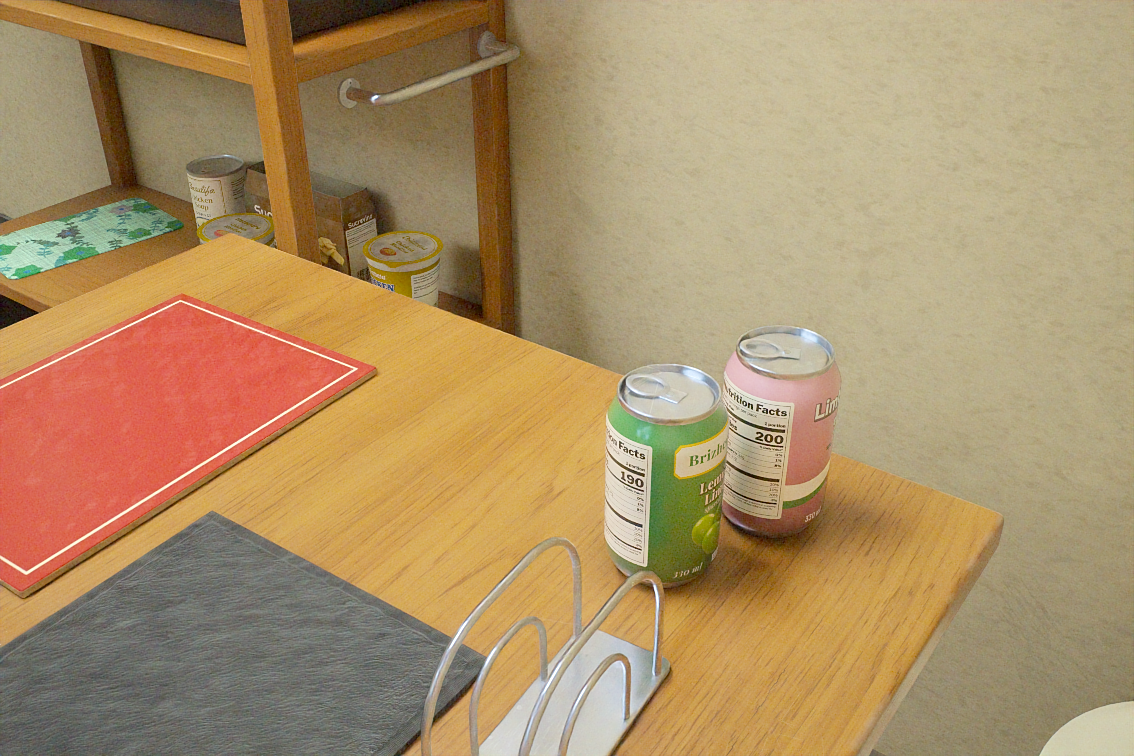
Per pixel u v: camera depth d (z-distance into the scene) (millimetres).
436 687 471
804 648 594
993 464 1088
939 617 616
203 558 651
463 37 1251
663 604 548
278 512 693
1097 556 1065
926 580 639
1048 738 1189
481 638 601
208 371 824
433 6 1161
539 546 523
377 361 847
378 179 1434
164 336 868
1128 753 906
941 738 1277
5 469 721
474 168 1327
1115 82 880
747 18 1040
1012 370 1035
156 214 1656
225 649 589
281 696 561
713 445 585
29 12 1157
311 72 1009
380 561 654
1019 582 1128
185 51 1032
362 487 714
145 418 771
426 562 653
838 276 1100
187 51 1030
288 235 1058
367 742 537
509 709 559
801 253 1114
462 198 1360
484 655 591
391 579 641
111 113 1692
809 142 1057
